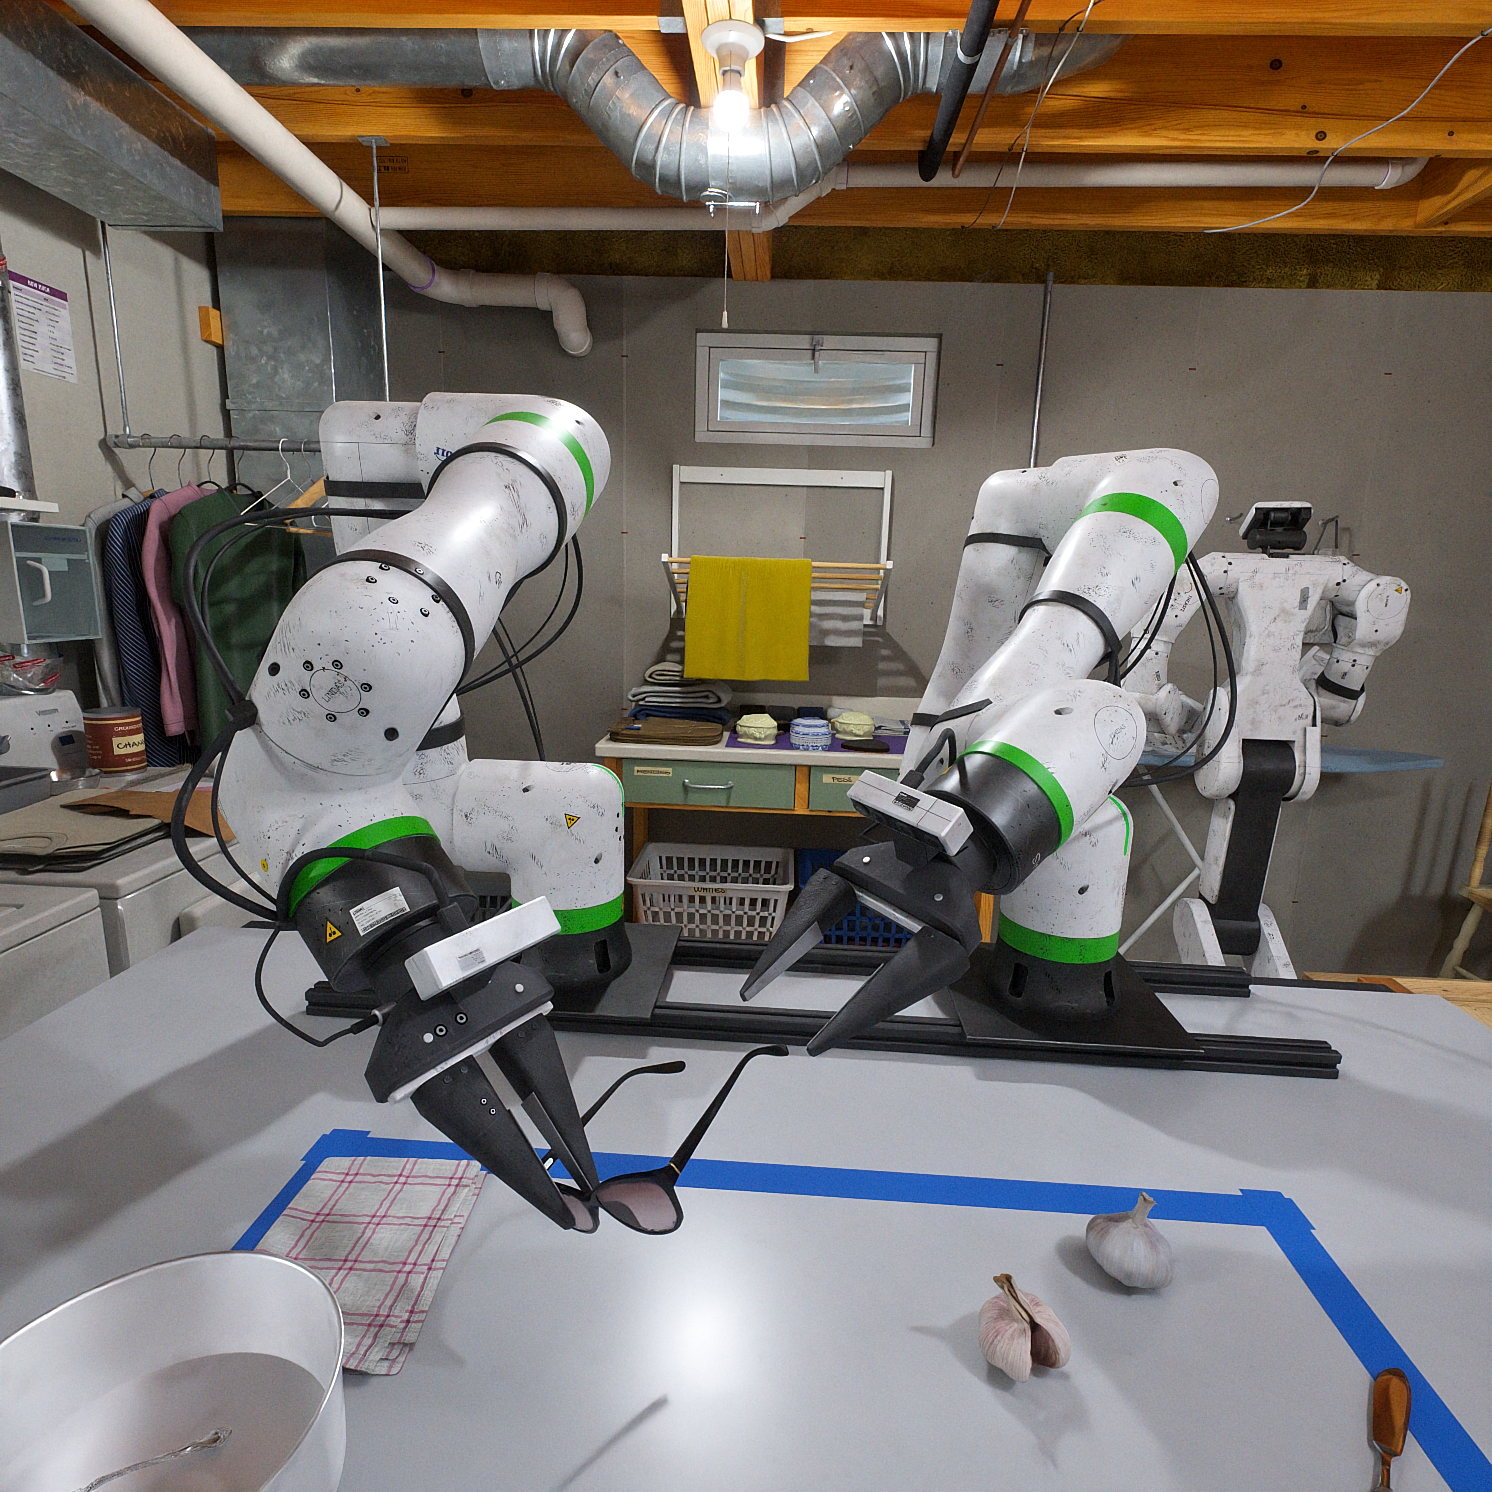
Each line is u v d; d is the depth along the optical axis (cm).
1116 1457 49.7
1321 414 265.2
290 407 243.6
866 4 142.5
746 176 164.2
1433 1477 49.2
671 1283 61.0
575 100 163.6
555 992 95.7
